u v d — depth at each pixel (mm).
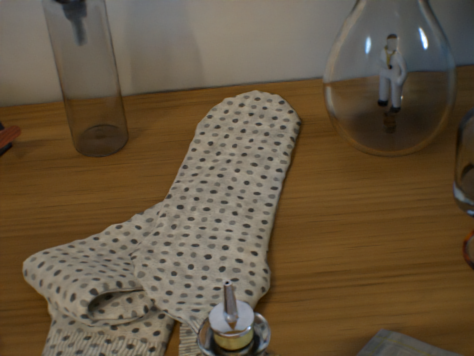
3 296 701
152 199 760
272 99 824
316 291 685
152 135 812
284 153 775
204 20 817
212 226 715
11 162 801
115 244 719
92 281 657
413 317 663
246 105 820
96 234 726
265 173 760
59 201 765
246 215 726
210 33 825
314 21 822
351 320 665
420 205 736
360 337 655
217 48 834
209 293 665
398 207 736
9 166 798
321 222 730
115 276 670
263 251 700
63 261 686
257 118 808
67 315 676
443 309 666
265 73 853
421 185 750
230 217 722
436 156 772
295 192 754
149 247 699
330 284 688
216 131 800
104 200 763
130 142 808
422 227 720
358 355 640
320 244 715
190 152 784
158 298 657
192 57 839
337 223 729
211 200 735
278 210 742
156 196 762
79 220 749
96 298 672
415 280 686
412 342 636
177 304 652
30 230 745
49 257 693
